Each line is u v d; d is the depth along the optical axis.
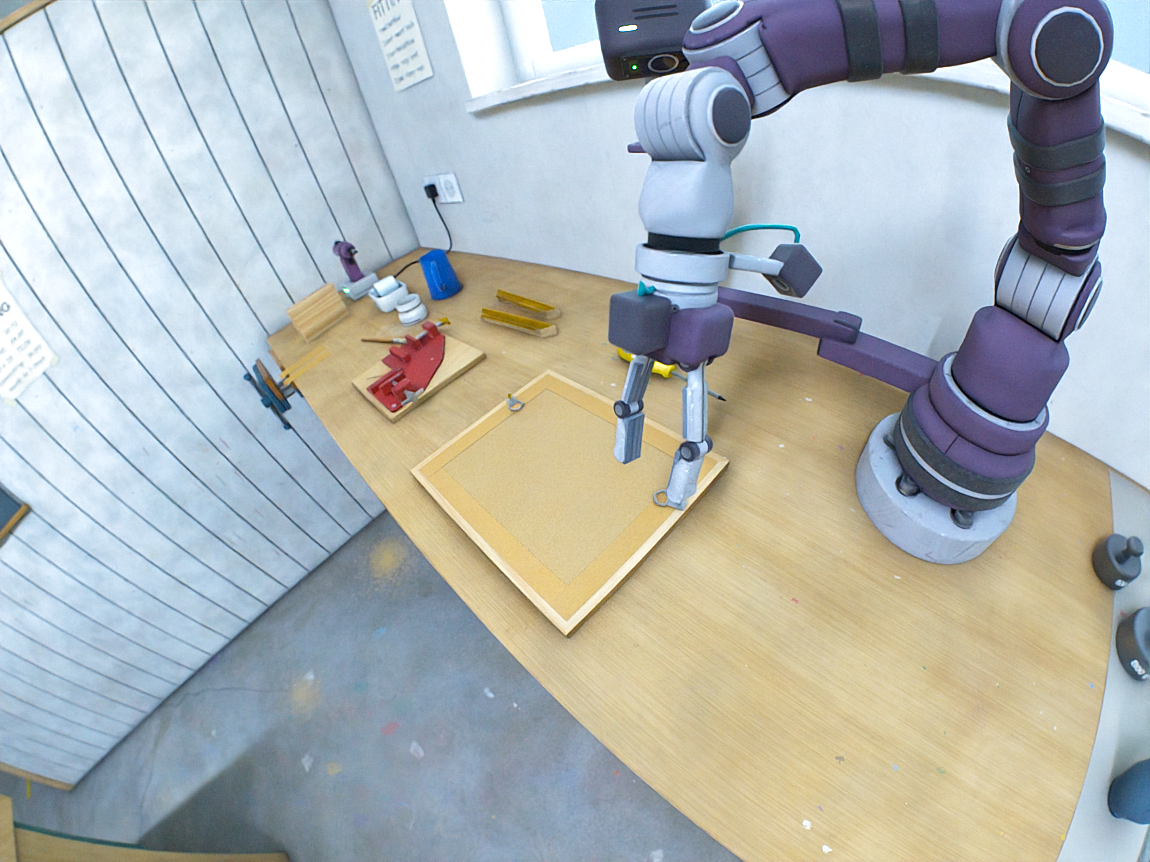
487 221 0.978
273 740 1.076
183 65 0.583
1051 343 0.164
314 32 0.750
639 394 0.251
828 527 0.352
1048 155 0.090
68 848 0.280
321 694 1.184
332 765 1.007
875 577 0.305
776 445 0.434
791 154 0.414
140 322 0.815
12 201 0.431
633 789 0.857
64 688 0.848
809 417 0.449
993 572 0.264
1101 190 0.083
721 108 0.124
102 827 0.770
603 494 0.427
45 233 0.533
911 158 0.310
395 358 0.732
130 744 1.060
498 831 0.834
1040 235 0.129
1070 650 0.185
